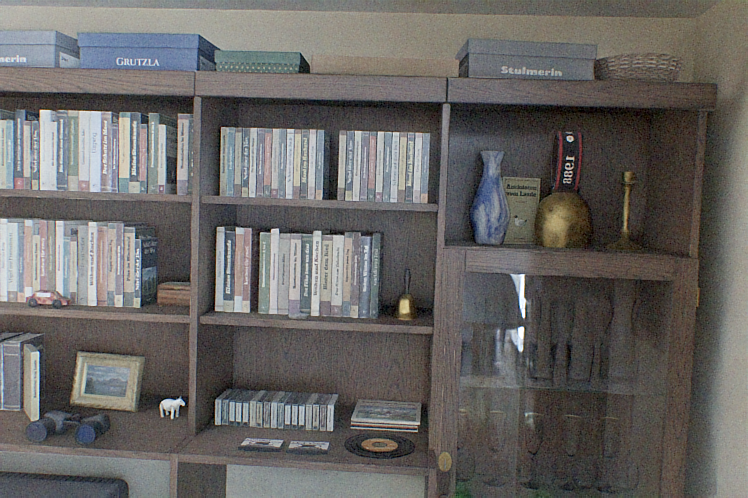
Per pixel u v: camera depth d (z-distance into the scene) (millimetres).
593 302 1932
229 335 1955
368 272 1737
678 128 1683
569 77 1663
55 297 1728
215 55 1711
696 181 1572
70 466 2074
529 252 1586
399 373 1980
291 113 1952
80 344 2035
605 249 1716
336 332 1984
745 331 1522
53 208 2014
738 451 1533
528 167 1920
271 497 2040
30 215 2020
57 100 1992
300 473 2030
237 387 2014
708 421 1696
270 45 1954
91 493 1637
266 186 1764
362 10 1912
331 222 1965
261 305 1758
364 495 2022
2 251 1796
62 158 1778
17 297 1801
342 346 1986
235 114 1927
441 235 1616
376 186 1746
